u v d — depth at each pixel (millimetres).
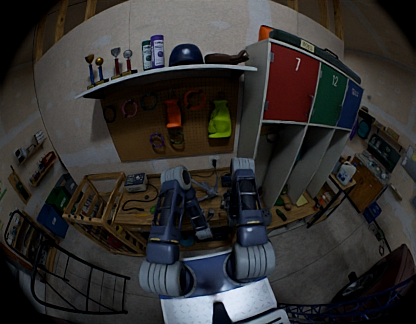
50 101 458
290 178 1514
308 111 685
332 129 821
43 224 727
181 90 780
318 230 1533
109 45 452
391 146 960
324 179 1287
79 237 1224
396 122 735
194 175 1228
